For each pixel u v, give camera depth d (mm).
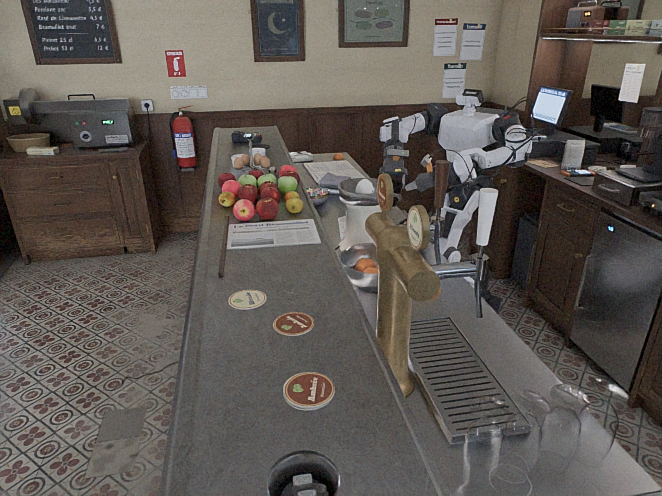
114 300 3328
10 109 3562
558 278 2833
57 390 2505
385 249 1019
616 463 982
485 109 2475
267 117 4171
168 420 2309
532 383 1203
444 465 981
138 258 3931
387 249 1015
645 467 2046
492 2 4134
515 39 4009
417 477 721
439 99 4397
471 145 2317
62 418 2325
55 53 3662
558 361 2694
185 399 865
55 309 3227
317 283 1267
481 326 1432
